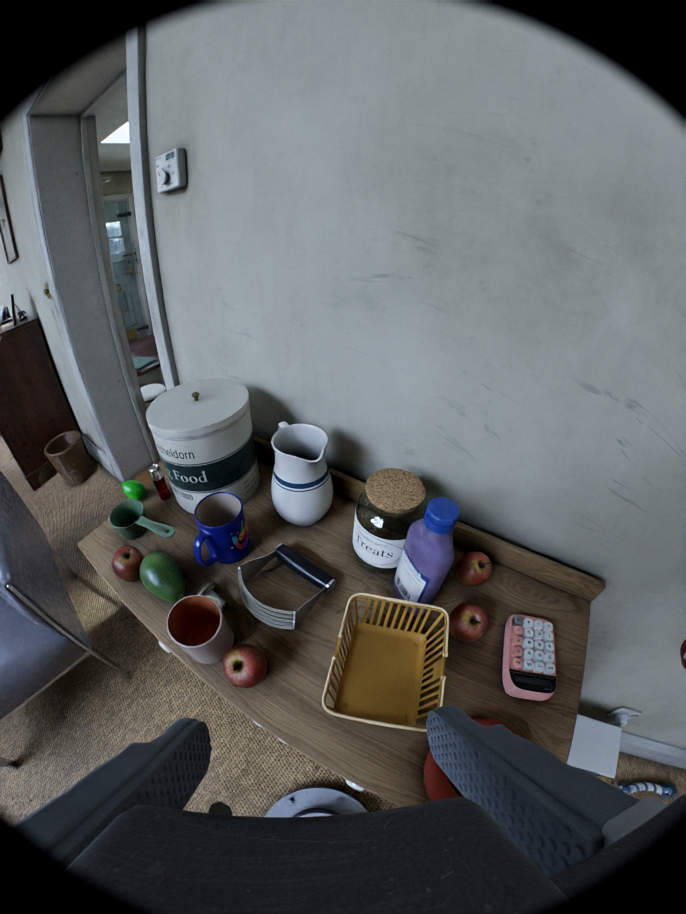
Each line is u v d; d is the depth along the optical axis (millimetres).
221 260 544
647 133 153
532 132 219
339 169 352
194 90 331
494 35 158
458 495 575
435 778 279
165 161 428
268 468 746
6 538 612
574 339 338
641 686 557
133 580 476
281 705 373
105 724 808
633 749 691
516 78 184
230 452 566
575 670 395
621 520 418
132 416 1690
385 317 463
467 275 367
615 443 372
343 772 307
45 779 581
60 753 672
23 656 592
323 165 357
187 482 568
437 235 355
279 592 511
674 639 445
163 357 789
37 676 614
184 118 375
